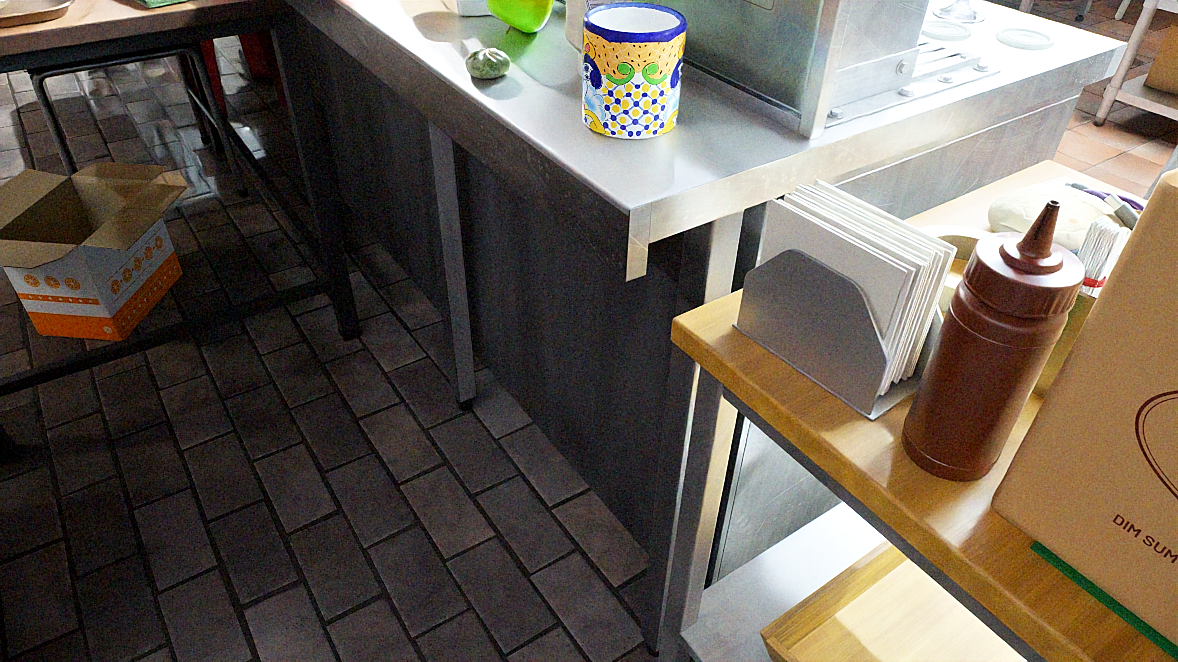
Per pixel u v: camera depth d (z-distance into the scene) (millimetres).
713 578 1149
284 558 1356
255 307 1642
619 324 1076
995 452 509
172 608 1278
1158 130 2842
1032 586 465
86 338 1798
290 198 2319
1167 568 424
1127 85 2795
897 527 520
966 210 814
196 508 1436
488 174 1268
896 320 532
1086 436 437
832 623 919
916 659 886
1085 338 418
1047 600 458
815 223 552
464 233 1447
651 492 1170
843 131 744
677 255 906
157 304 1905
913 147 811
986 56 915
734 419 716
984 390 473
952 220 797
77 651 1216
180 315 1877
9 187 1779
